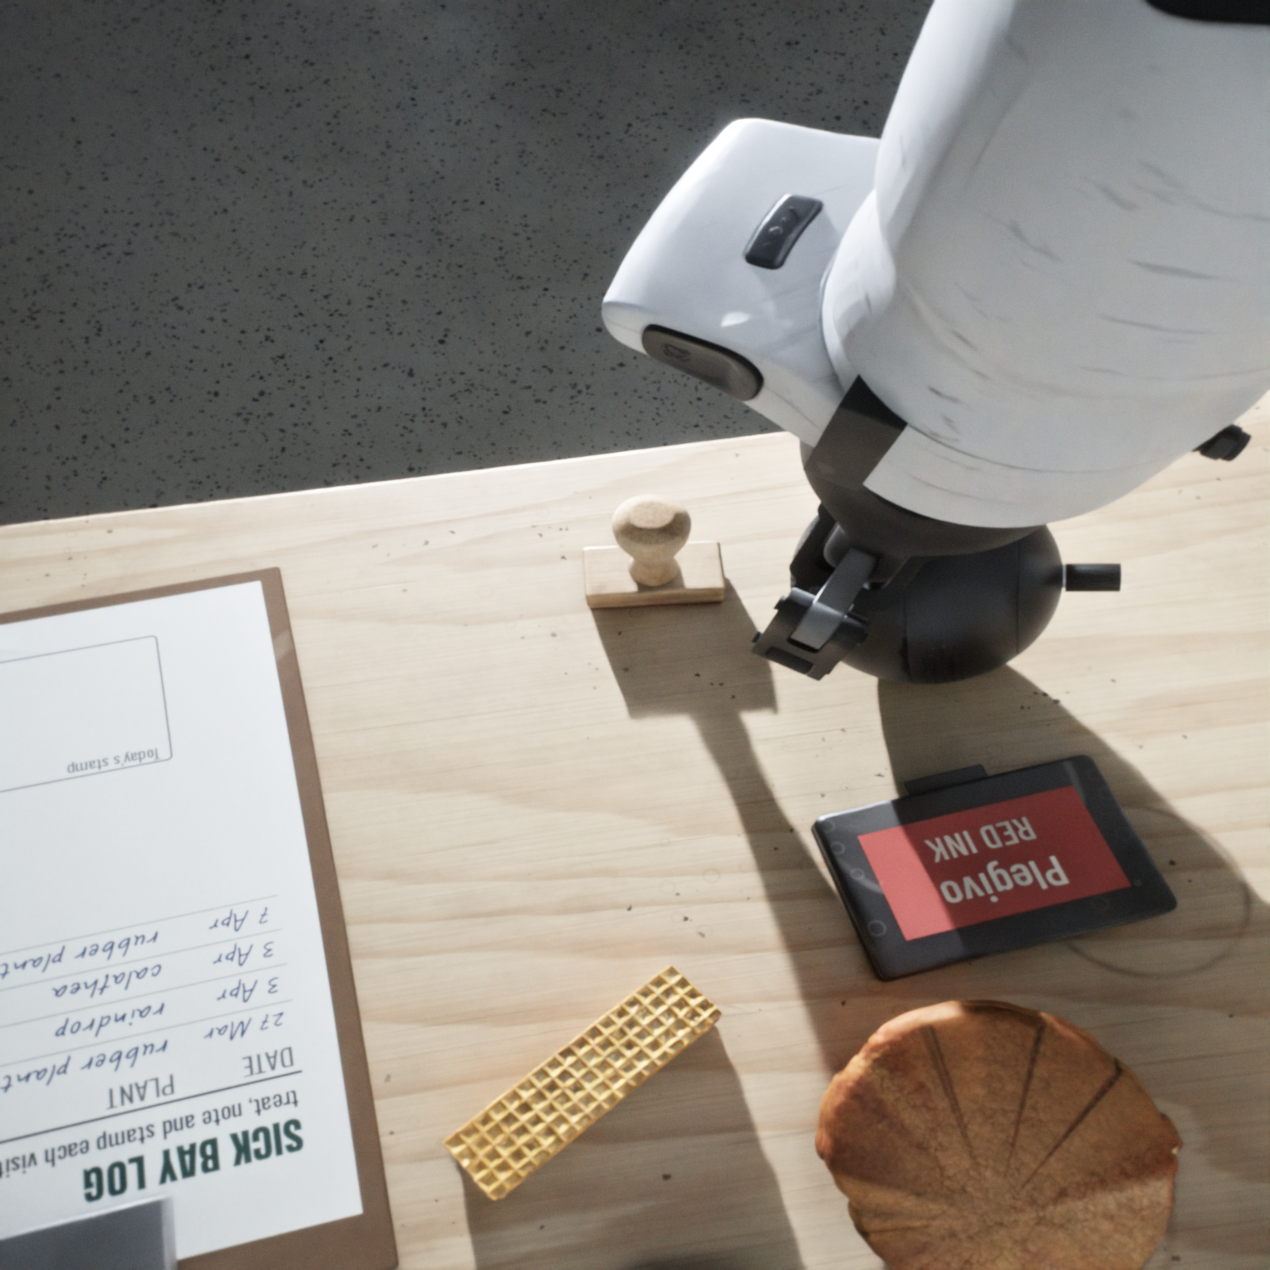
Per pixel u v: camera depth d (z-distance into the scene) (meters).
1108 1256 0.409
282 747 0.509
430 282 1.729
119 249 1.760
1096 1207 0.412
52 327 1.699
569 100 1.880
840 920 0.478
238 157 1.836
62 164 1.831
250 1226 0.432
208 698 0.520
